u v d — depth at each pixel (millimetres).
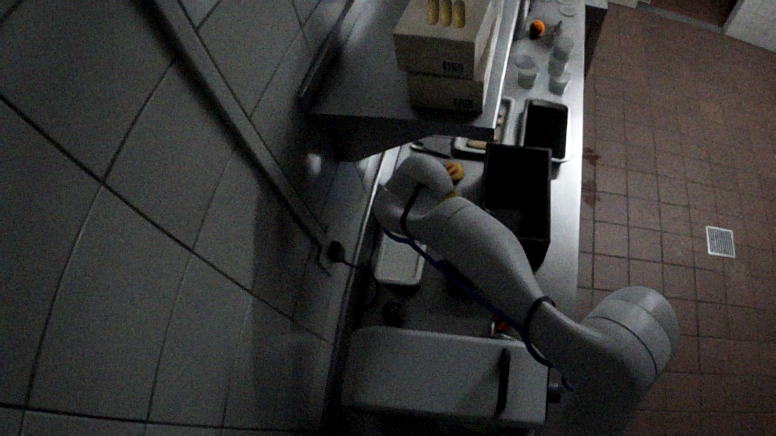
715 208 2459
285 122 544
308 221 663
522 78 1369
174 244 350
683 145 2593
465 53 526
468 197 1171
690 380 2055
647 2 3128
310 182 672
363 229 981
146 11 234
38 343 187
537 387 632
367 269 1046
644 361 339
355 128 699
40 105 161
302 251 681
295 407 694
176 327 364
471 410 590
